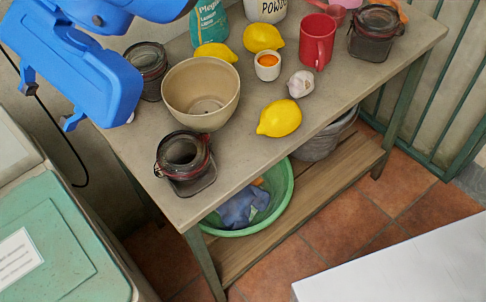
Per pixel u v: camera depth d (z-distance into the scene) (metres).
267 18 1.104
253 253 1.357
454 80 1.402
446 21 1.296
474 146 1.497
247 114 0.974
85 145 1.192
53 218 0.791
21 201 0.820
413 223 1.608
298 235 1.613
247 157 0.913
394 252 0.743
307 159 1.507
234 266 1.338
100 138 1.212
